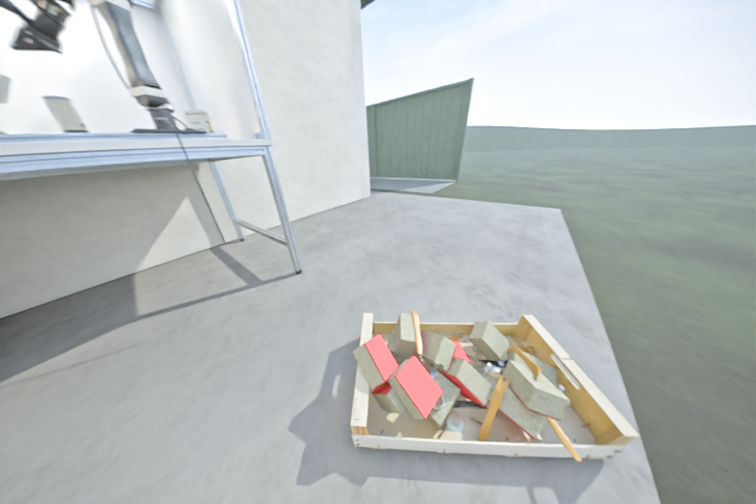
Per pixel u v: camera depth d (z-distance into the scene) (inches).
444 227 67.34
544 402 15.21
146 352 28.15
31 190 35.82
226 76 34.17
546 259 44.76
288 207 81.35
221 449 17.92
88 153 19.02
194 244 59.44
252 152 31.40
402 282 40.35
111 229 45.53
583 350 24.41
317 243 61.37
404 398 16.77
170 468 16.75
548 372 19.65
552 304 32.03
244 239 67.62
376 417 19.26
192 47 37.97
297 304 36.15
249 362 26.06
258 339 29.43
